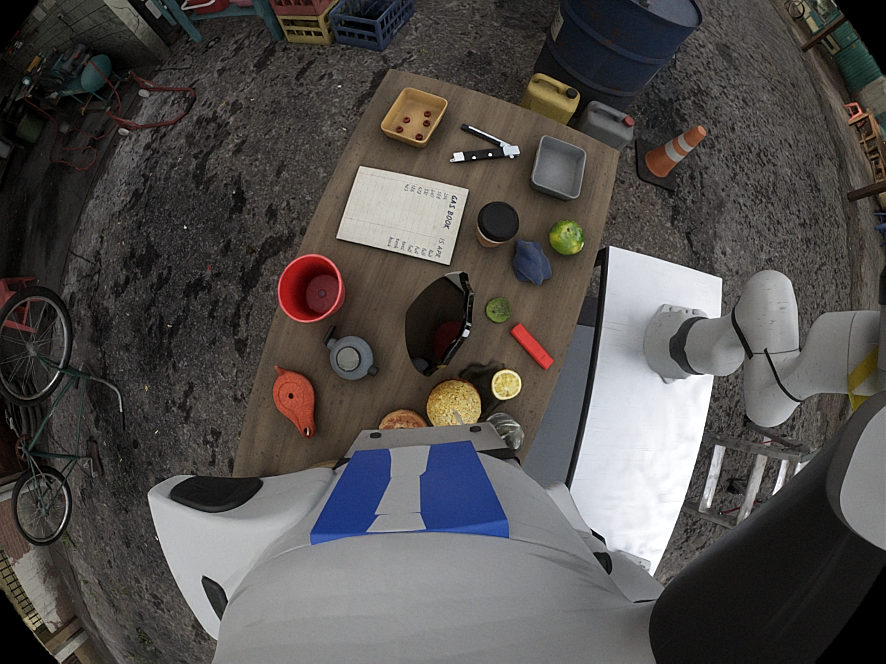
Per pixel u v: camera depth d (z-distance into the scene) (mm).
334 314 641
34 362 1526
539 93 1336
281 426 634
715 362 515
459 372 643
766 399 376
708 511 1277
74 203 1568
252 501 75
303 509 64
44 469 975
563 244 602
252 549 60
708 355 527
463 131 655
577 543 58
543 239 652
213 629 69
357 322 642
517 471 90
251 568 54
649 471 731
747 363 425
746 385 426
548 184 651
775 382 355
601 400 733
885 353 120
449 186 642
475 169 653
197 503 71
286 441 633
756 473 1079
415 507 58
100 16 797
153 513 73
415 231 639
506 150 643
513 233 547
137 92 1597
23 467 1173
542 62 1484
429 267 647
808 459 842
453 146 654
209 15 1379
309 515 63
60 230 1560
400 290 645
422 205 640
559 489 309
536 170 650
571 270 652
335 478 83
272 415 634
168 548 71
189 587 70
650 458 732
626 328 738
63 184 1567
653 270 743
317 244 644
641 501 729
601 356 735
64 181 1568
